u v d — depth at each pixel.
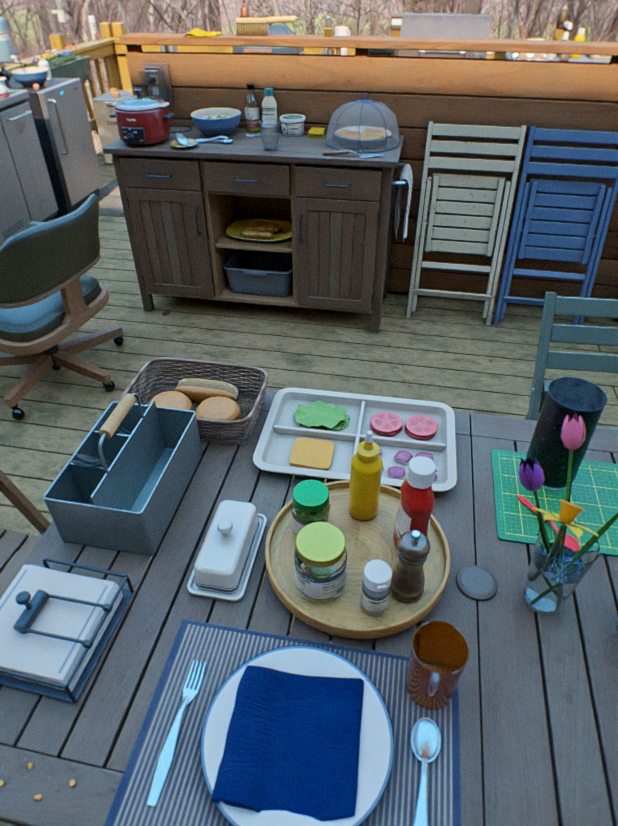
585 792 0.719
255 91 2.745
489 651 0.867
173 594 0.947
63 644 0.836
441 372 2.704
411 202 2.937
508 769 0.741
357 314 3.133
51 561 0.937
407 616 0.879
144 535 0.969
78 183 4.218
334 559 0.837
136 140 2.564
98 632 0.870
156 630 0.897
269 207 3.084
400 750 0.758
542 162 2.702
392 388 2.609
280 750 0.752
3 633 0.849
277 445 1.219
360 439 1.216
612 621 0.903
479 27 4.231
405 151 2.788
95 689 0.825
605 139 2.552
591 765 0.743
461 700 0.810
